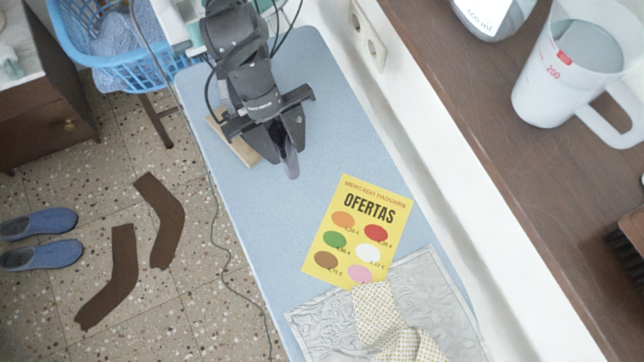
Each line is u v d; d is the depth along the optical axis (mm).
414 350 821
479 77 447
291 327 842
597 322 368
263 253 889
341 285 870
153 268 1749
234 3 627
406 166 1092
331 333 840
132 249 1765
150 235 1794
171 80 1514
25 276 1728
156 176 1880
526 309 826
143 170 1888
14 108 1489
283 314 850
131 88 1500
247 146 949
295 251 892
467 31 466
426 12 473
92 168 1886
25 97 1470
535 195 405
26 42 1438
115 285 1715
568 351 751
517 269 798
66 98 1578
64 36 1293
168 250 1765
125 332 1666
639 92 441
